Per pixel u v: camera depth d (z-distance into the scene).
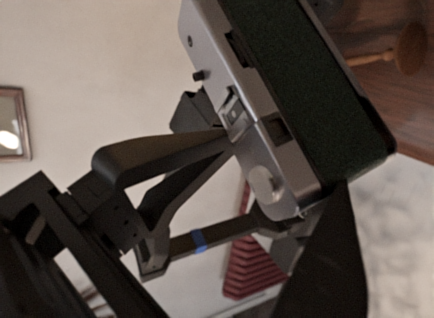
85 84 0.850
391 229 0.502
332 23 0.418
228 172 1.305
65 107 0.849
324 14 0.267
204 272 1.534
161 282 1.395
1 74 0.741
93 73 0.848
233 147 0.130
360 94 0.129
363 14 0.375
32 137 0.838
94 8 0.780
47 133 0.854
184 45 0.143
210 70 0.127
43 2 0.722
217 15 0.120
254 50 0.119
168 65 0.953
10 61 0.739
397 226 0.492
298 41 0.130
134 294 0.079
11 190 0.109
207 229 0.535
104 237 0.116
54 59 0.784
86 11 0.774
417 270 0.470
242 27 0.122
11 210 0.102
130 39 0.859
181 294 1.515
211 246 0.520
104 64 0.852
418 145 0.327
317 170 0.107
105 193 0.101
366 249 0.547
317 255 0.076
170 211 0.133
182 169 0.139
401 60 0.296
